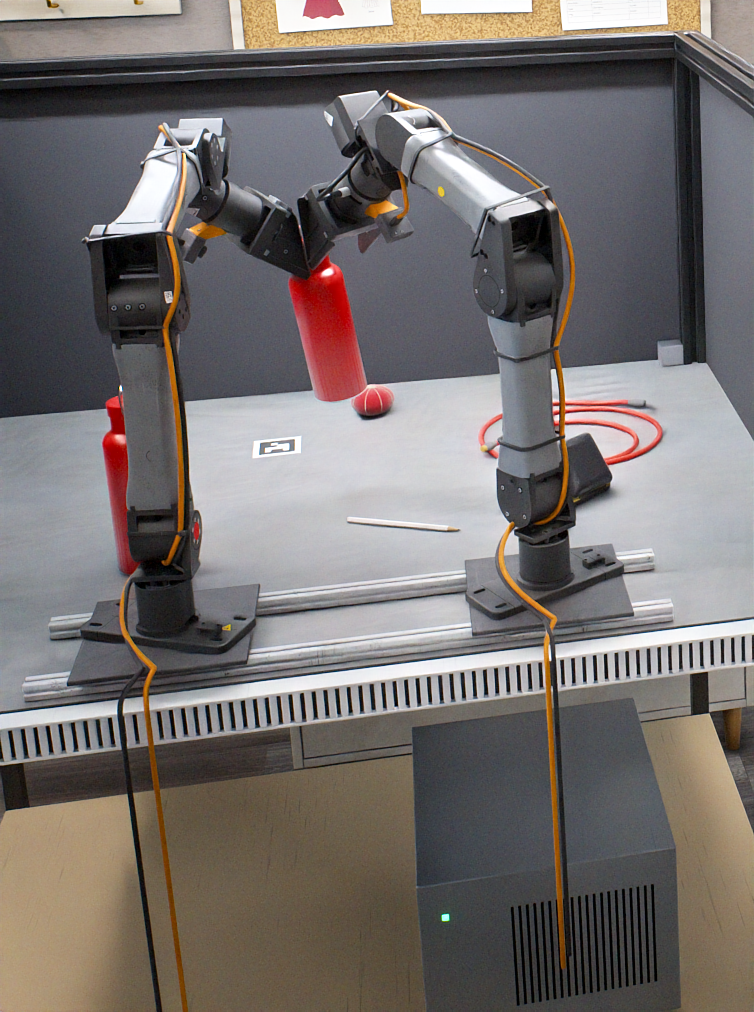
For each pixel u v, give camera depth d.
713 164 2.533
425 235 2.602
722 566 1.974
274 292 2.569
